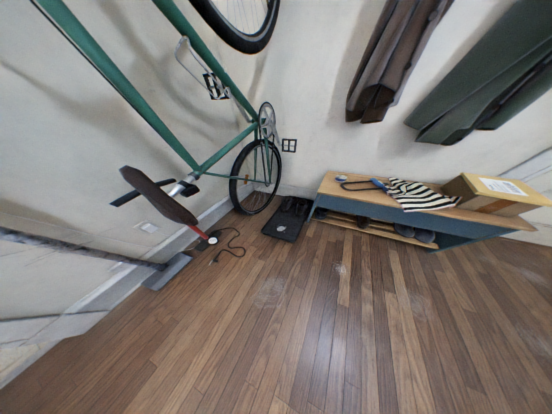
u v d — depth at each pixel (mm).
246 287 726
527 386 458
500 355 514
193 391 466
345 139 788
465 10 394
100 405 448
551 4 301
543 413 419
